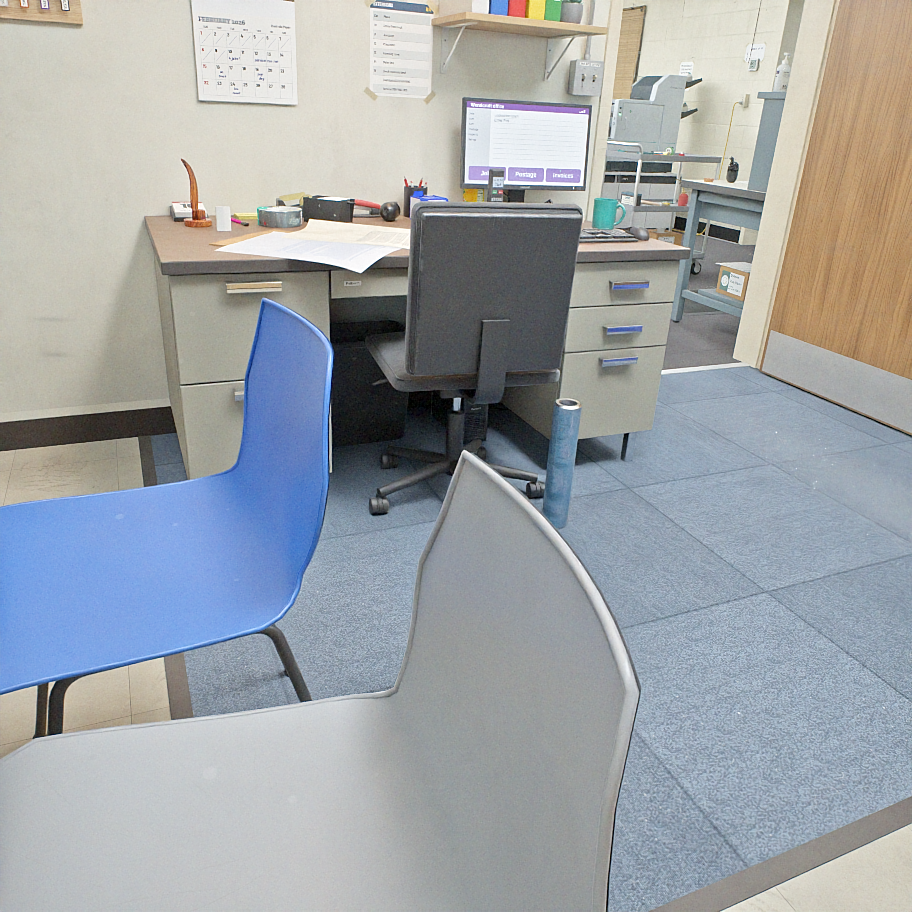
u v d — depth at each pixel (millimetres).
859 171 3044
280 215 2247
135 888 664
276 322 1181
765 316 3632
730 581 1984
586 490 2423
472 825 672
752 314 3723
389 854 707
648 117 7454
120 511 1238
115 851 692
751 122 7275
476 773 686
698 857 1231
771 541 2186
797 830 1288
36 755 762
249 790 761
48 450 2484
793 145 3376
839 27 3039
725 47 7457
